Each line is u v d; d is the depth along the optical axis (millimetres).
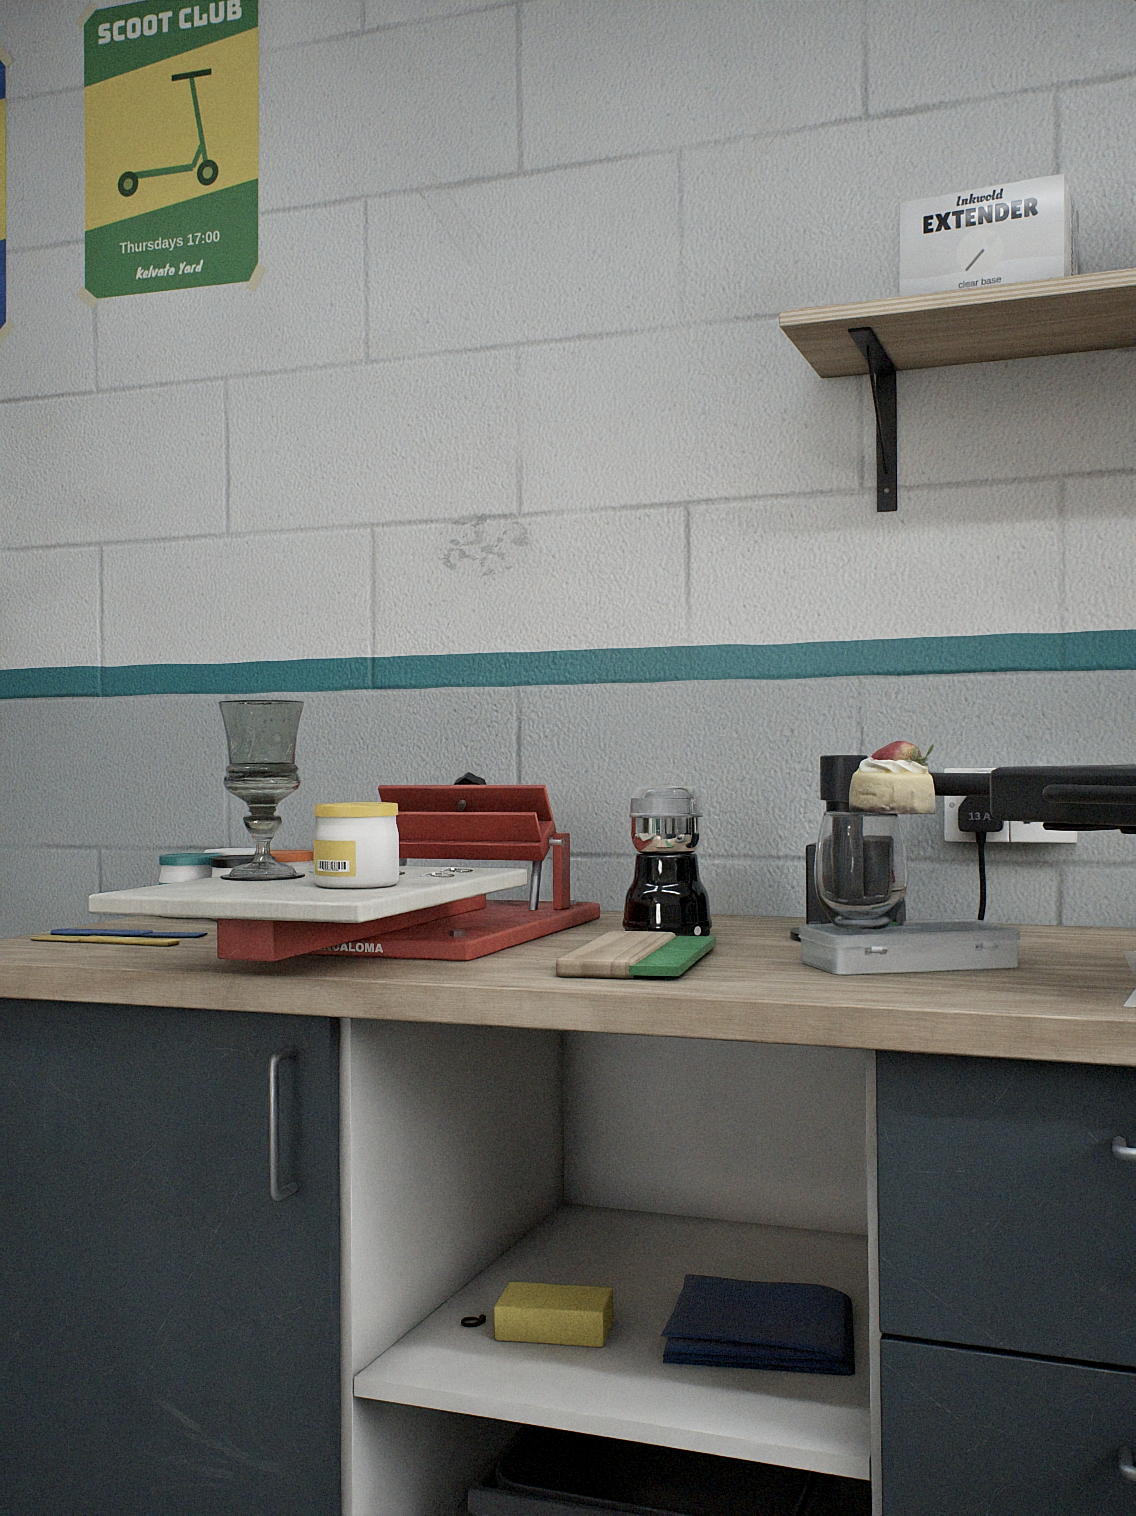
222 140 2126
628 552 1915
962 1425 1187
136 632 2181
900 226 1619
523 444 1966
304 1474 1397
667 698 1897
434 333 2011
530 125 1961
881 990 1265
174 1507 1447
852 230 1813
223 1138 1428
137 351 2179
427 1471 1549
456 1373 1405
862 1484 1798
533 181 1960
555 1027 1285
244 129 2113
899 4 1794
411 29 2022
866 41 1808
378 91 2040
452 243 2001
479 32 1987
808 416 1832
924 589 1784
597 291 1929
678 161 1891
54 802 2233
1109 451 1711
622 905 1918
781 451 1844
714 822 1875
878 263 1803
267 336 2102
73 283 2219
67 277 2222
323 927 1413
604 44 1925
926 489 1783
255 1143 1415
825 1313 1508
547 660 1954
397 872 1407
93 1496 1480
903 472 1792
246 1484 1419
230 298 2124
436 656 2011
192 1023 1440
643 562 1908
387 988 1343
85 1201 1484
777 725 1847
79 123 2214
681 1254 1729
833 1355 1409
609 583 1924
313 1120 1393
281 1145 1405
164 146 2160
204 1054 1435
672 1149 1881
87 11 2206
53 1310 1497
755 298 1856
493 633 1981
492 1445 1707
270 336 2101
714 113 1874
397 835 1408
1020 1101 1171
